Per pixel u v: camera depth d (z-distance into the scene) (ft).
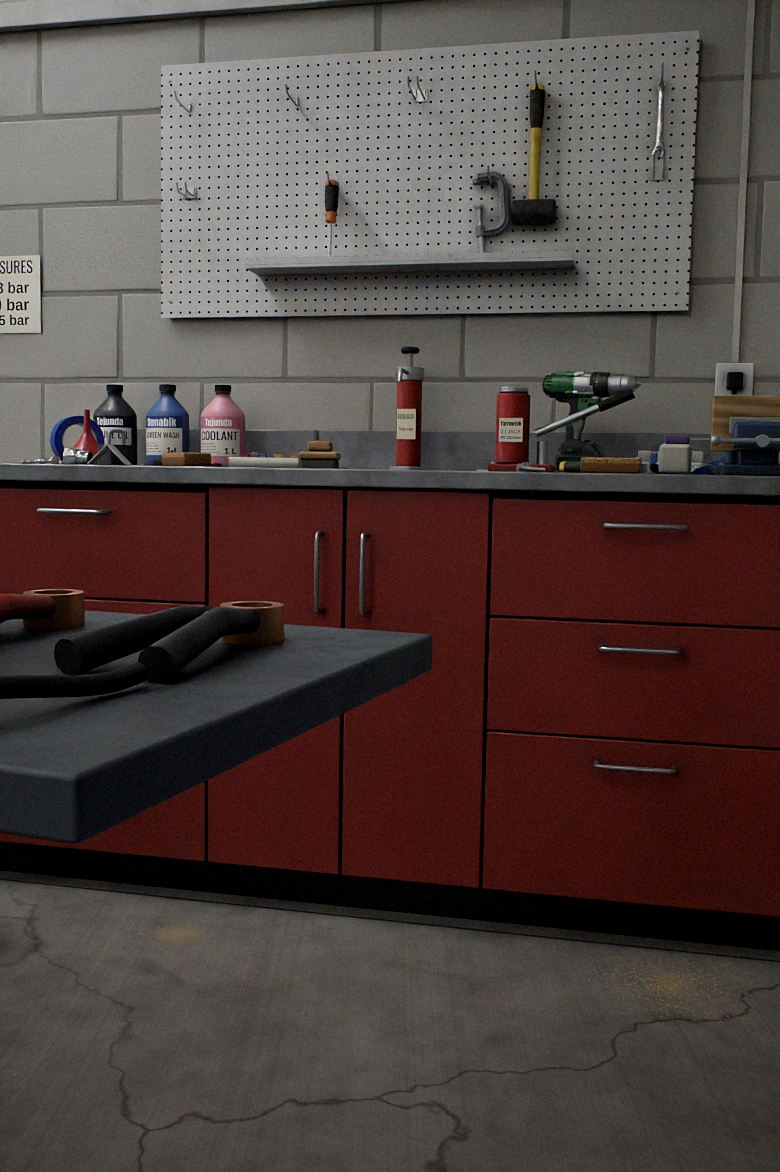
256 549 7.142
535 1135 4.891
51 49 9.290
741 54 8.137
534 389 8.679
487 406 8.770
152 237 9.246
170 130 9.045
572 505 6.681
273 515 7.096
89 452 7.696
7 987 6.206
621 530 6.631
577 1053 5.603
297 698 1.415
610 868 6.829
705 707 6.618
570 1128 4.949
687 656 6.614
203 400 9.285
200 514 7.203
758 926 6.892
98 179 9.304
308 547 7.065
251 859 7.344
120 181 9.270
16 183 9.468
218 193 9.005
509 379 8.720
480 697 6.910
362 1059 5.508
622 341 8.501
